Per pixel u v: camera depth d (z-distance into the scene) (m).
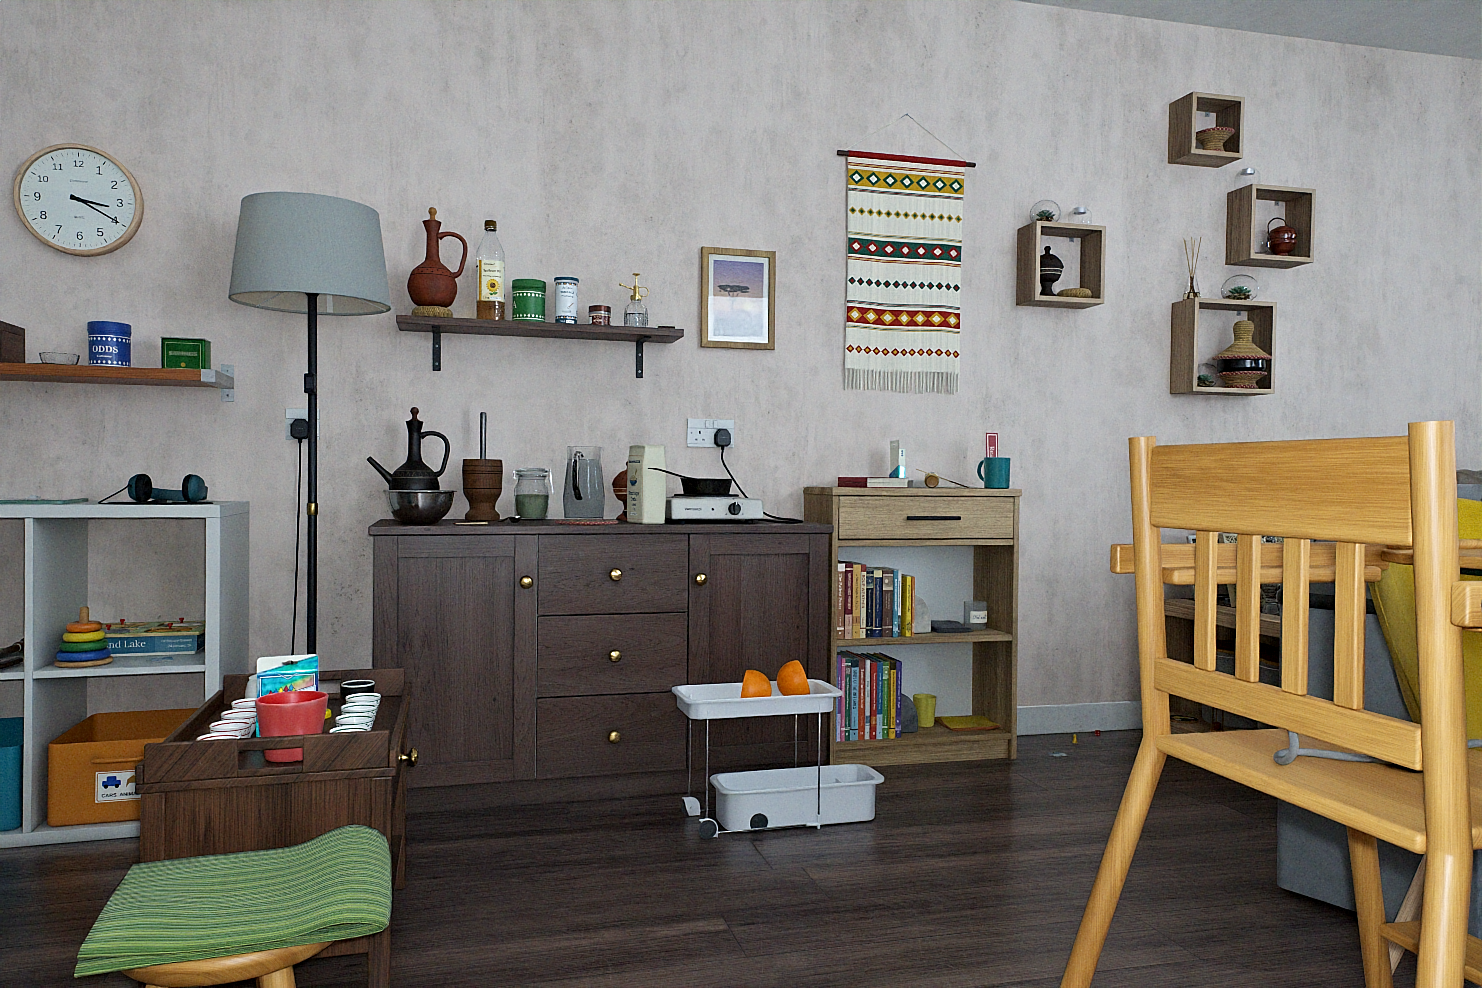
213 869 1.461
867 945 1.932
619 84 3.127
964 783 2.953
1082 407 3.558
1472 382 3.983
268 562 2.903
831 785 2.574
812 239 3.295
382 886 1.420
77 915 2.053
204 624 2.763
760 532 2.830
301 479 2.920
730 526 2.808
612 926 2.001
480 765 2.662
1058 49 3.505
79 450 2.780
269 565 2.903
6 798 2.434
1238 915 2.095
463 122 3.014
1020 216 3.482
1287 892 2.217
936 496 3.404
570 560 2.710
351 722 1.770
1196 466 1.097
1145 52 3.591
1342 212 3.815
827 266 3.310
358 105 2.940
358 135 2.941
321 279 2.554
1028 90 3.480
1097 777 3.032
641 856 2.364
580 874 2.256
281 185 2.893
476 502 2.924
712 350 3.218
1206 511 1.083
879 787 2.904
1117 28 3.561
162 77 2.813
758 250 3.222
